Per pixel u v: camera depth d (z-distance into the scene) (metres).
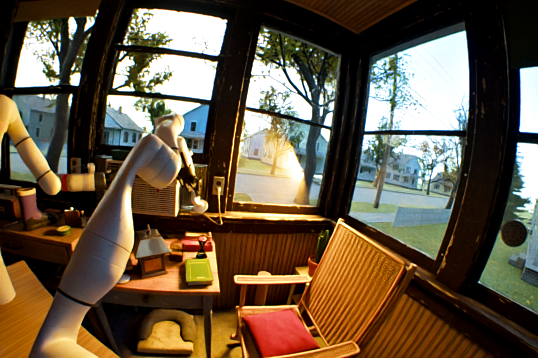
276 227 1.448
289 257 1.574
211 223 1.284
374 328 0.641
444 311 0.605
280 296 1.648
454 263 0.635
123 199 0.271
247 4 1.029
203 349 1.044
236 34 1.072
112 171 0.690
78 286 0.181
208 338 0.867
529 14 0.251
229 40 1.073
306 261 1.644
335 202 1.585
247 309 1.076
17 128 0.324
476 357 0.397
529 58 0.307
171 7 0.951
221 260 1.385
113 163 0.921
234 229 1.346
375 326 0.641
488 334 0.386
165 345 0.930
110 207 0.251
